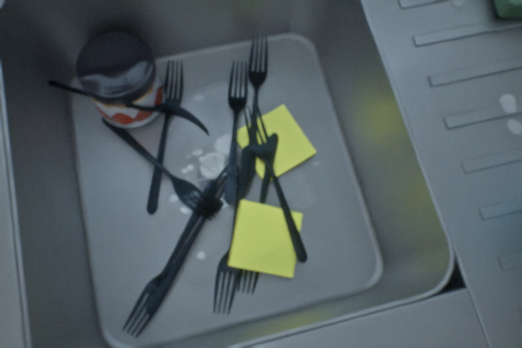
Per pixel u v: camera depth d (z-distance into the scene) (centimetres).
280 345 36.8
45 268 41.6
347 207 56.7
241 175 54.9
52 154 49.9
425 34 45.8
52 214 46.0
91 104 59.0
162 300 51.7
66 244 47.7
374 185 53.0
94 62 51.0
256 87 59.4
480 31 46.2
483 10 47.2
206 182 56.7
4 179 39.5
